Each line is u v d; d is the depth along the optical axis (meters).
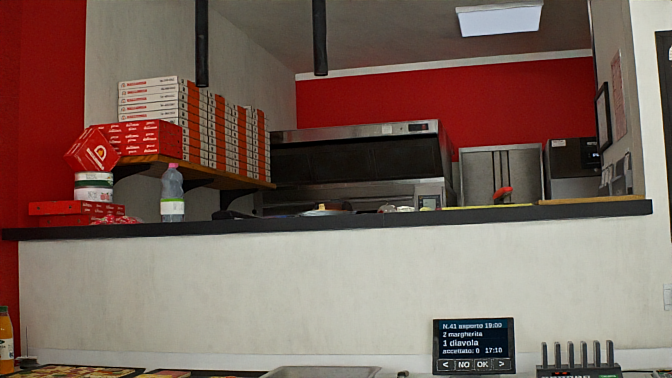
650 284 2.084
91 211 2.644
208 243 2.427
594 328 2.112
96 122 3.209
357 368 2.131
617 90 2.489
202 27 3.082
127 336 2.472
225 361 2.345
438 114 6.196
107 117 3.306
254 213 5.011
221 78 4.753
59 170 2.905
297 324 2.331
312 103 6.472
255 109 4.363
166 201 2.538
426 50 5.886
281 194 5.067
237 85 5.046
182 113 3.330
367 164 4.838
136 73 3.604
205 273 2.421
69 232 2.447
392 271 2.273
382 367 2.222
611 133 2.690
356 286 2.296
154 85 3.333
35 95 2.765
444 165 4.873
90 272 2.527
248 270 2.386
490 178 5.655
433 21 5.115
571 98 5.939
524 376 2.054
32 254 2.592
